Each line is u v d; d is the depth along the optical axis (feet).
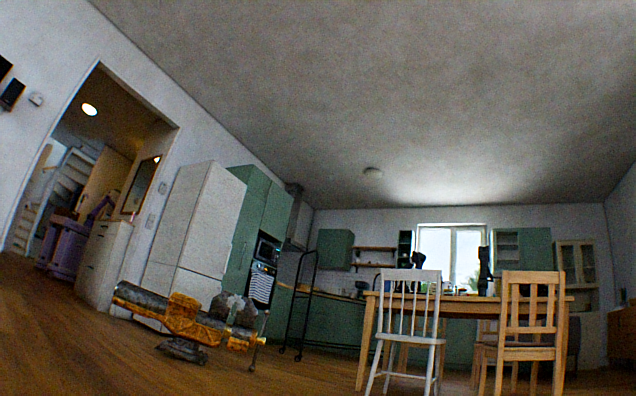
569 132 8.749
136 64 8.630
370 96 9.761
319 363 9.686
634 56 4.975
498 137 10.190
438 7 6.168
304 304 15.121
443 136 10.940
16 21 4.478
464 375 9.650
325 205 19.559
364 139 12.159
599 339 8.948
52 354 2.762
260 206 12.188
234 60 9.033
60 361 2.695
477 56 7.227
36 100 5.530
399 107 9.986
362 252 17.647
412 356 12.160
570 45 5.760
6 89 4.385
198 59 9.093
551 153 10.128
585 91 6.891
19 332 2.774
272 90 10.240
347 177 15.496
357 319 14.056
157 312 5.852
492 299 5.521
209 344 5.952
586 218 12.396
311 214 20.170
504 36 6.348
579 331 7.772
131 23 7.552
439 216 16.482
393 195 16.507
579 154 9.619
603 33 4.942
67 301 6.937
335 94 9.971
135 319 8.519
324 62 8.682
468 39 6.801
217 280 9.673
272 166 15.725
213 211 9.629
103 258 8.494
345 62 8.548
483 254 6.893
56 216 11.183
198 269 8.905
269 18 7.357
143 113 12.523
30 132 5.547
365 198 17.514
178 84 10.408
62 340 3.516
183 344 5.764
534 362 4.885
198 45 8.489
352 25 7.242
